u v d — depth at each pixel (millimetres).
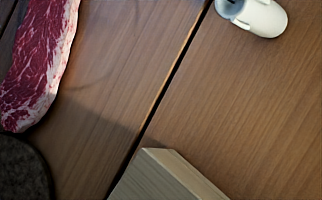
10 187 519
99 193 491
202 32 464
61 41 504
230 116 451
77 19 512
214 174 452
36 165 510
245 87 447
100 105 497
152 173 429
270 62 441
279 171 433
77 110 506
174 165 438
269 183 435
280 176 432
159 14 481
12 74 520
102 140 494
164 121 472
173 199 422
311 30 431
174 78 471
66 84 512
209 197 424
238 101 449
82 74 506
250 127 444
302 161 427
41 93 508
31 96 511
